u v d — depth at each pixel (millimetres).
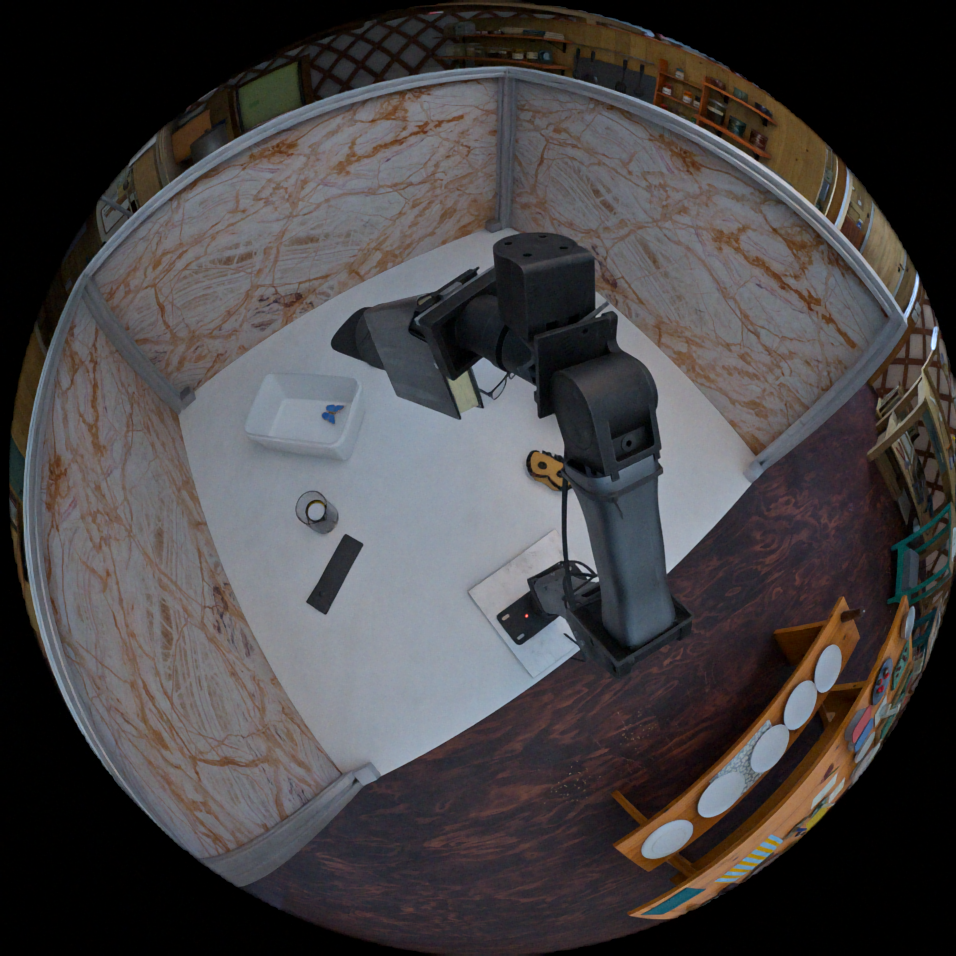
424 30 1246
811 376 629
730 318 755
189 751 307
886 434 1651
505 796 1269
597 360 266
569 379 257
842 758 566
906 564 1343
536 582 634
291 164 638
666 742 1334
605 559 306
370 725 694
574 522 854
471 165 949
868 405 2011
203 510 854
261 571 805
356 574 810
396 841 1156
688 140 497
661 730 1358
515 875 1078
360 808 1220
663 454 913
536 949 596
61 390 328
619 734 1364
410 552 829
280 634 756
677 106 1069
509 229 1223
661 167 617
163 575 533
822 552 1618
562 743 1359
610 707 1411
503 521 854
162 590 504
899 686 591
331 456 883
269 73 1185
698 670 1449
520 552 831
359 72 1752
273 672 723
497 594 786
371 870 1059
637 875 1012
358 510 861
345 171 753
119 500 483
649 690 1430
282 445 857
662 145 562
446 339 372
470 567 819
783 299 590
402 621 777
